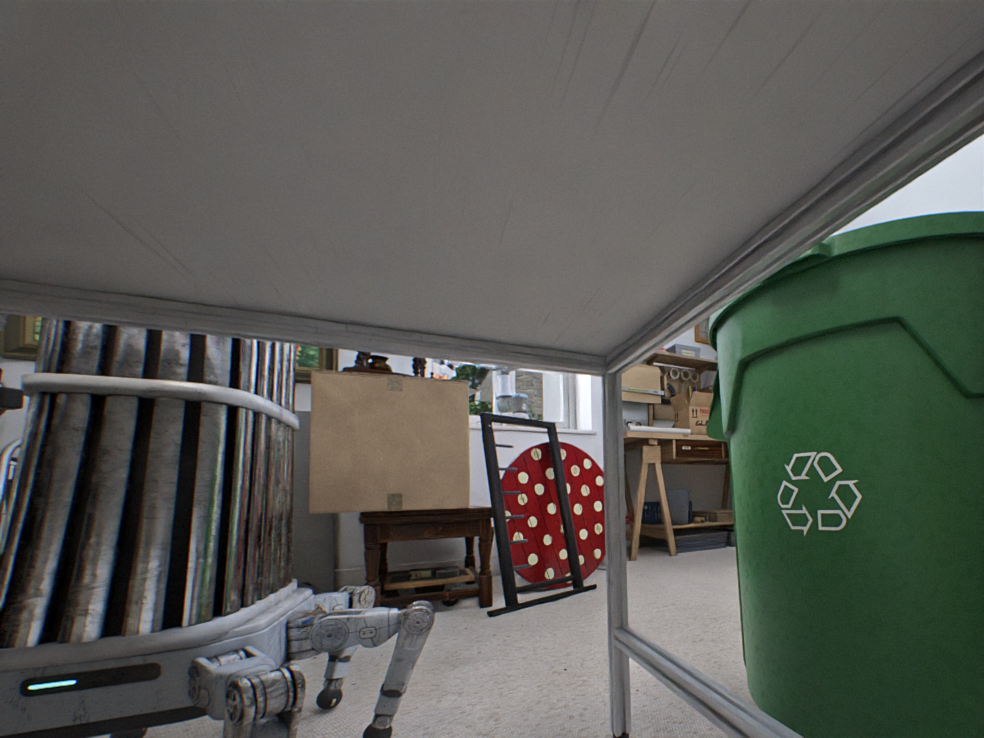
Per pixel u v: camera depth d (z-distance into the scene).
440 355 0.670
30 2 0.207
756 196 0.374
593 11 0.225
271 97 0.266
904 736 0.653
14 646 0.465
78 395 0.544
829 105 0.286
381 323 0.615
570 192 0.361
